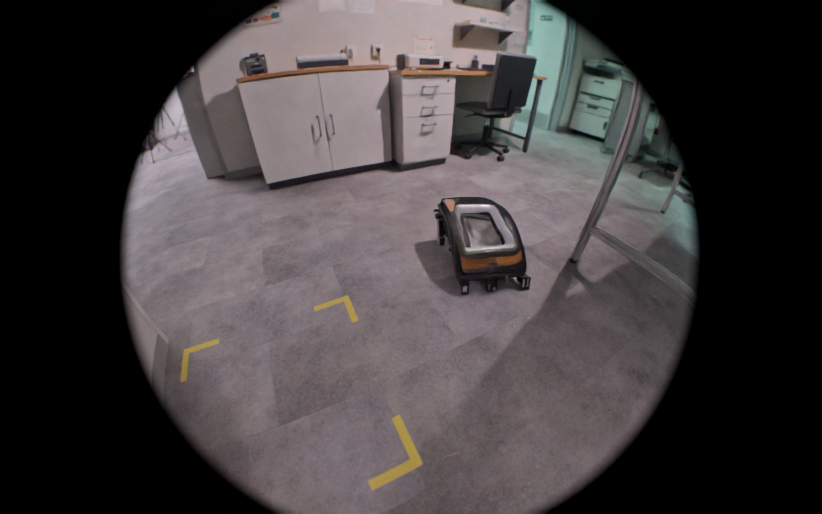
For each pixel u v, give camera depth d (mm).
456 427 650
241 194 1806
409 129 1878
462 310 966
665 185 2083
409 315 948
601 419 635
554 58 3012
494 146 2466
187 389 694
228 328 889
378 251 1254
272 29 1564
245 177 2079
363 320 930
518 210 1583
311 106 1602
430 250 1260
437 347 844
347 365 793
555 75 3107
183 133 4146
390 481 550
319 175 1968
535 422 649
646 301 977
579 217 1526
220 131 1813
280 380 746
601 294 1018
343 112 1717
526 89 1973
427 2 1887
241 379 740
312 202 1673
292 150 1710
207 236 1372
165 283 1065
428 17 1975
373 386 741
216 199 1757
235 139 1900
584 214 1558
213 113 1715
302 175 1842
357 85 1651
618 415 636
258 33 1536
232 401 683
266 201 1700
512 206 1624
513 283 1078
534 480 536
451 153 2496
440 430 645
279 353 819
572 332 877
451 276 1113
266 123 1536
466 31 2092
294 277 1109
